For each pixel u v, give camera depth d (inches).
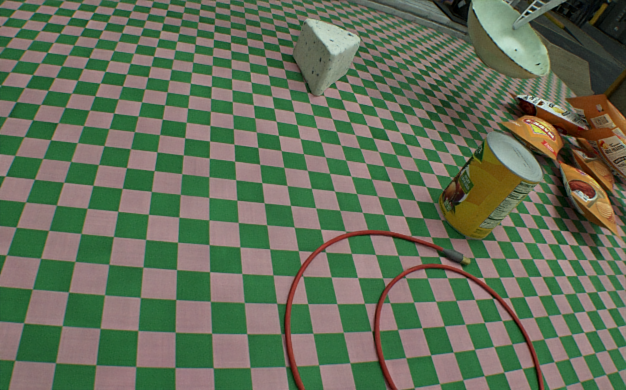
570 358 14.09
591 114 24.38
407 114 22.93
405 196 17.54
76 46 17.37
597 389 13.39
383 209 16.45
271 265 12.82
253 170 15.51
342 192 16.33
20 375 8.08
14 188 11.33
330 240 14.15
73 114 14.35
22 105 13.75
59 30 17.86
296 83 21.11
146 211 12.58
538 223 19.99
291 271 12.91
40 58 15.95
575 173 22.38
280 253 13.26
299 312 11.97
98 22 19.42
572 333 15.11
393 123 21.61
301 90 20.77
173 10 22.86
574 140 31.54
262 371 10.32
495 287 15.49
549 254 18.42
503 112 29.15
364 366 11.36
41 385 8.12
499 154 14.88
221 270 12.08
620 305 17.64
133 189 12.99
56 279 9.99
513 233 18.52
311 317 11.98
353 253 14.30
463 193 16.32
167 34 20.61
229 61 20.55
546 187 23.22
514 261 17.06
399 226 16.07
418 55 30.88
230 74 19.69
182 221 12.81
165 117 15.95
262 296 11.94
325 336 11.68
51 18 18.38
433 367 12.03
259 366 10.39
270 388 10.06
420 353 12.26
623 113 126.72
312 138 18.16
